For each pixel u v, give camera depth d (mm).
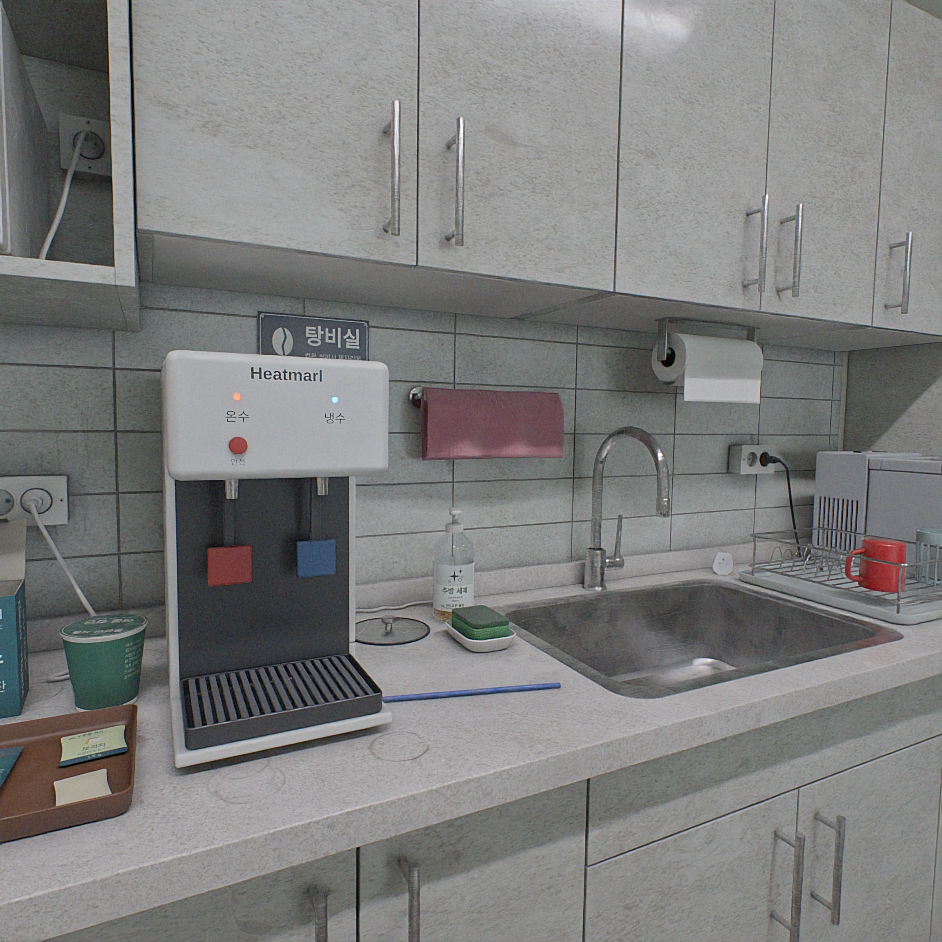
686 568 1585
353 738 725
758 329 1428
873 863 1072
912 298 1421
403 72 860
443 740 723
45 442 977
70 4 801
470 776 651
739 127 1146
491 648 997
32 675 889
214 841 545
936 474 1398
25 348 957
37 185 833
